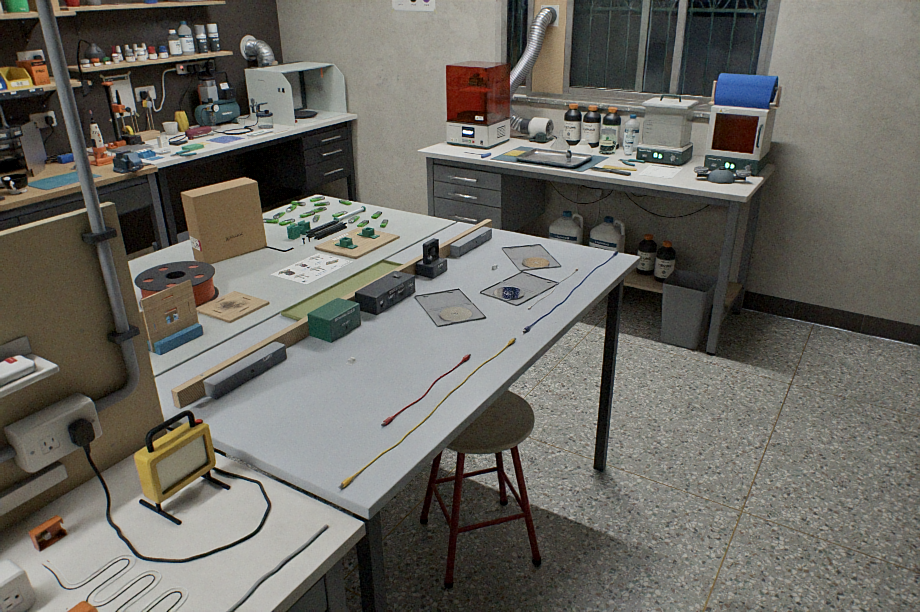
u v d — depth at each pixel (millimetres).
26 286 1068
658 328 3397
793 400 2818
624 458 2491
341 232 2346
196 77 4095
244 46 4314
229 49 4246
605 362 2253
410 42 4054
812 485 2352
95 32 3545
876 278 3206
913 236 3066
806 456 2493
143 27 3754
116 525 1125
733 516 2221
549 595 1946
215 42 4004
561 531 2168
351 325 1691
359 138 4516
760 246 3428
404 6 3986
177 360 1574
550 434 2624
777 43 3072
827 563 2042
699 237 3573
